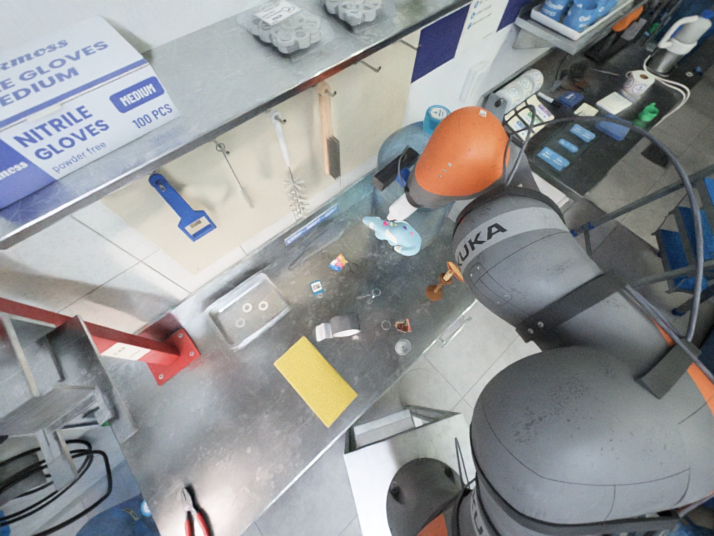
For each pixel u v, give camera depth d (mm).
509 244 329
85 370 498
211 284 905
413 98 953
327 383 894
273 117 575
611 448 211
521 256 321
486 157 419
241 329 960
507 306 342
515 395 253
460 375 1713
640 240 2108
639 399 226
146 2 384
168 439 833
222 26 442
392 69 771
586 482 214
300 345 939
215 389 888
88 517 1424
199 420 853
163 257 715
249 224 827
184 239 703
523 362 277
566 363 258
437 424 881
